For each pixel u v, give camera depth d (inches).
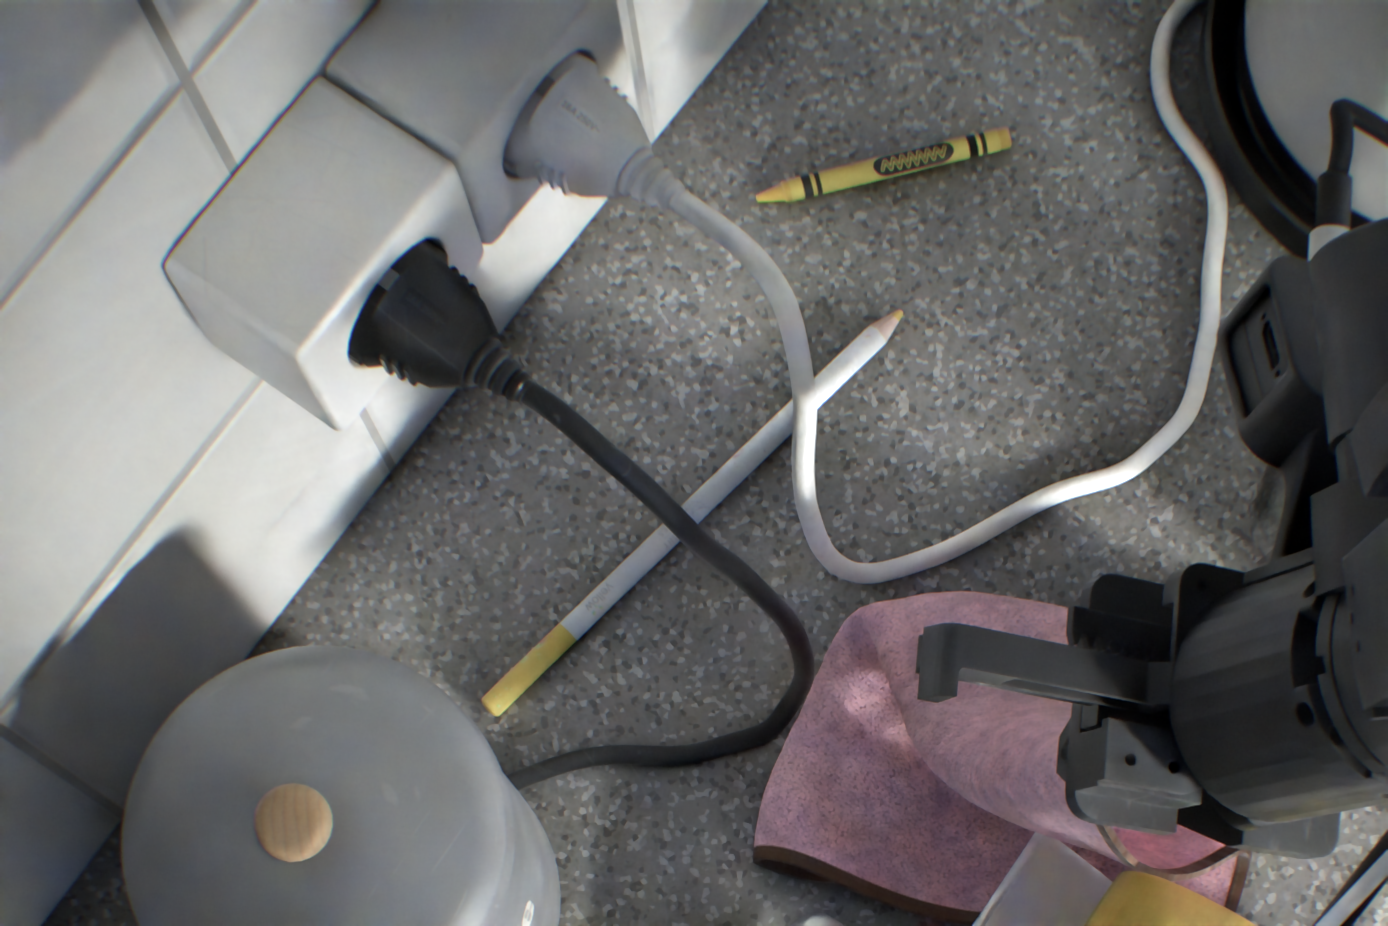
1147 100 35.33
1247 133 34.49
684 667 33.89
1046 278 34.85
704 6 33.59
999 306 34.78
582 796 33.59
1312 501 21.41
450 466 34.41
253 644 33.85
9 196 21.77
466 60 25.31
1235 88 34.66
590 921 33.29
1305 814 23.22
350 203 25.03
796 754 33.05
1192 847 31.87
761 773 33.63
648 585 34.10
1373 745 21.09
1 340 23.20
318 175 25.09
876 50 35.49
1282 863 33.38
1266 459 23.26
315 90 25.27
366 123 25.20
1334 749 21.55
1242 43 34.15
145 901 27.70
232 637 33.03
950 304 34.79
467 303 25.67
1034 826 29.62
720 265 34.91
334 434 31.79
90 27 21.20
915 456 34.40
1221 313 34.75
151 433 27.21
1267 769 22.53
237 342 25.98
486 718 33.78
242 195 25.06
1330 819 25.18
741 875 33.39
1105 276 34.86
